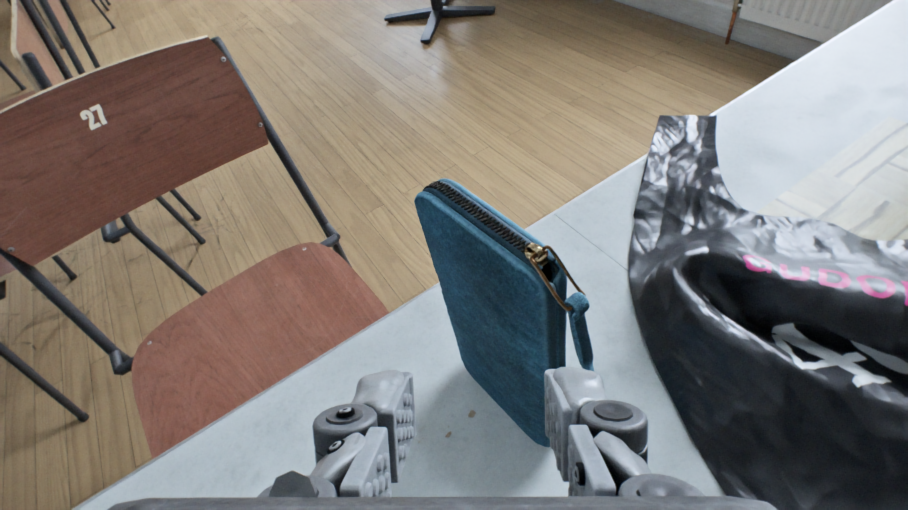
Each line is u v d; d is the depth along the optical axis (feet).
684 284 1.185
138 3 11.776
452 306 0.984
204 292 4.173
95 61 5.566
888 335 1.024
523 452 1.093
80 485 3.819
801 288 1.091
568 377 0.372
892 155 1.498
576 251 1.450
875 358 1.080
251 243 5.382
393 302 4.526
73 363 4.649
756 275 1.144
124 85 2.311
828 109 1.690
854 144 1.554
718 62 6.267
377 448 0.293
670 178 1.559
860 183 1.446
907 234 1.305
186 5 11.110
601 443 0.284
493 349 0.920
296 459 1.165
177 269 3.918
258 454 1.189
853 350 1.094
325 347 2.533
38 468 3.974
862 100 1.693
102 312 5.039
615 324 1.269
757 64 6.104
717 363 1.077
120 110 2.345
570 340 1.259
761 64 6.090
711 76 6.090
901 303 1.024
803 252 1.251
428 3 9.002
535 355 0.785
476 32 7.913
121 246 5.707
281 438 1.207
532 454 1.088
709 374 1.078
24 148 2.197
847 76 1.793
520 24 7.854
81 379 4.507
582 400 0.337
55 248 2.405
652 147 1.693
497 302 0.762
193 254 5.413
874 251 1.235
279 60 8.390
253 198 5.917
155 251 3.736
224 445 1.218
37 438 4.163
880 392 0.973
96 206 2.447
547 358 0.772
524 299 0.687
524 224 4.920
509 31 7.753
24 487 3.883
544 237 1.507
